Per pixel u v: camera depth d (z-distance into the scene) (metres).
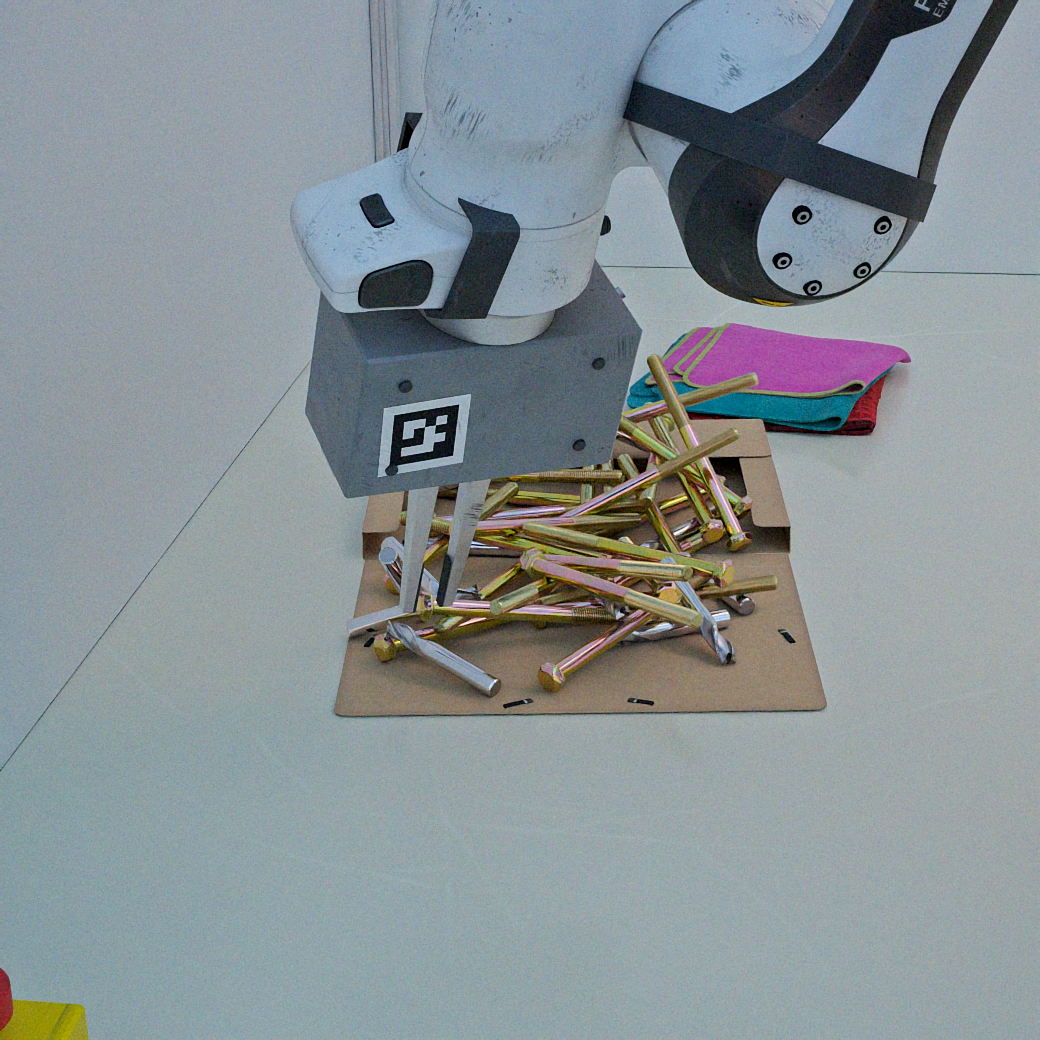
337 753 1.071
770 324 1.725
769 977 0.883
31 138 1.073
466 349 0.976
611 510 1.326
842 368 1.539
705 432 1.438
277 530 1.343
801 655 1.160
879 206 0.851
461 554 1.106
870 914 0.925
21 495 1.076
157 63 1.266
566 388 1.014
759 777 1.039
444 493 1.382
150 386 1.275
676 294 1.810
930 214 1.839
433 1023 0.858
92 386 1.175
